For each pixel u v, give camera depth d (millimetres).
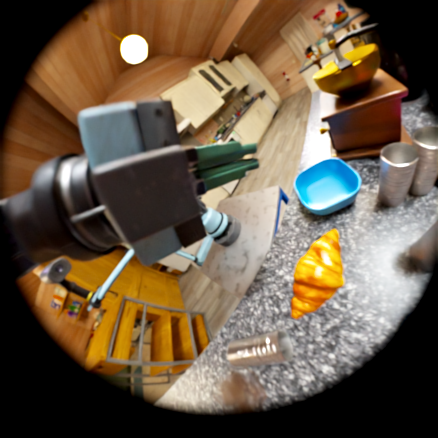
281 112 3180
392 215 79
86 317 1082
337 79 103
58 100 484
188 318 827
